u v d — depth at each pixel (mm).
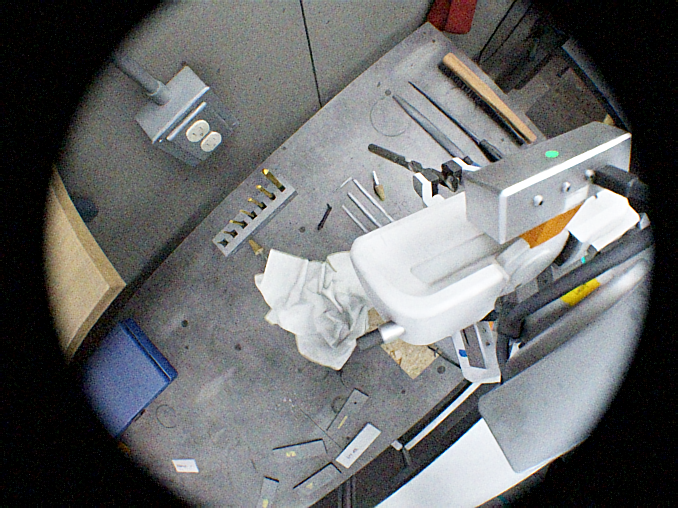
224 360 608
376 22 555
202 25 291
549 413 89
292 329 588
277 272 606
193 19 274
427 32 627
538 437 89
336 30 487
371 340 151
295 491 599
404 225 178
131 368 556
